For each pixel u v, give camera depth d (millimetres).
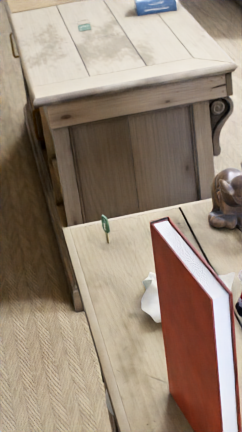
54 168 3599
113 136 3077
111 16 3553
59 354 3120
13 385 3005
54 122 2991
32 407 2901
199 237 1865
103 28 3439
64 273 3546
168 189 3206
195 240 1859
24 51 3323
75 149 3073
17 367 3084
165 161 3155
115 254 1848
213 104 3081
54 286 3477
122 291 1734
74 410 2867
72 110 2984
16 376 3043
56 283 3493
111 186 3159
